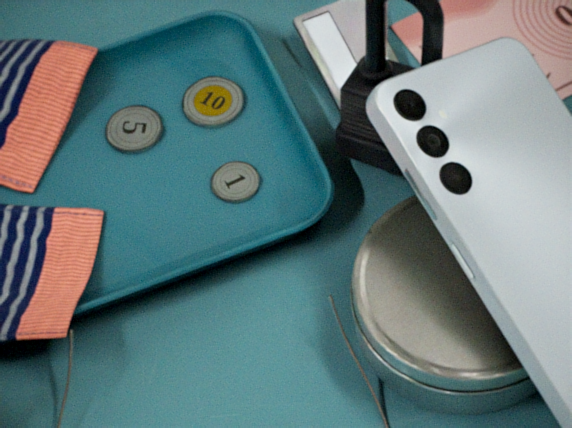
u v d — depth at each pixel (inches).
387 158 23.75
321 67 25.15
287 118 24.57
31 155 24.72
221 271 23.71
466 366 21.29
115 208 24.25
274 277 23.59
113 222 24.12
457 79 22.06
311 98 25.29
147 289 23.19
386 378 22.32
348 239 23.85
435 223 21.19
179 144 24.80
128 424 22.49
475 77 22.21
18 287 23.39
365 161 24.07
